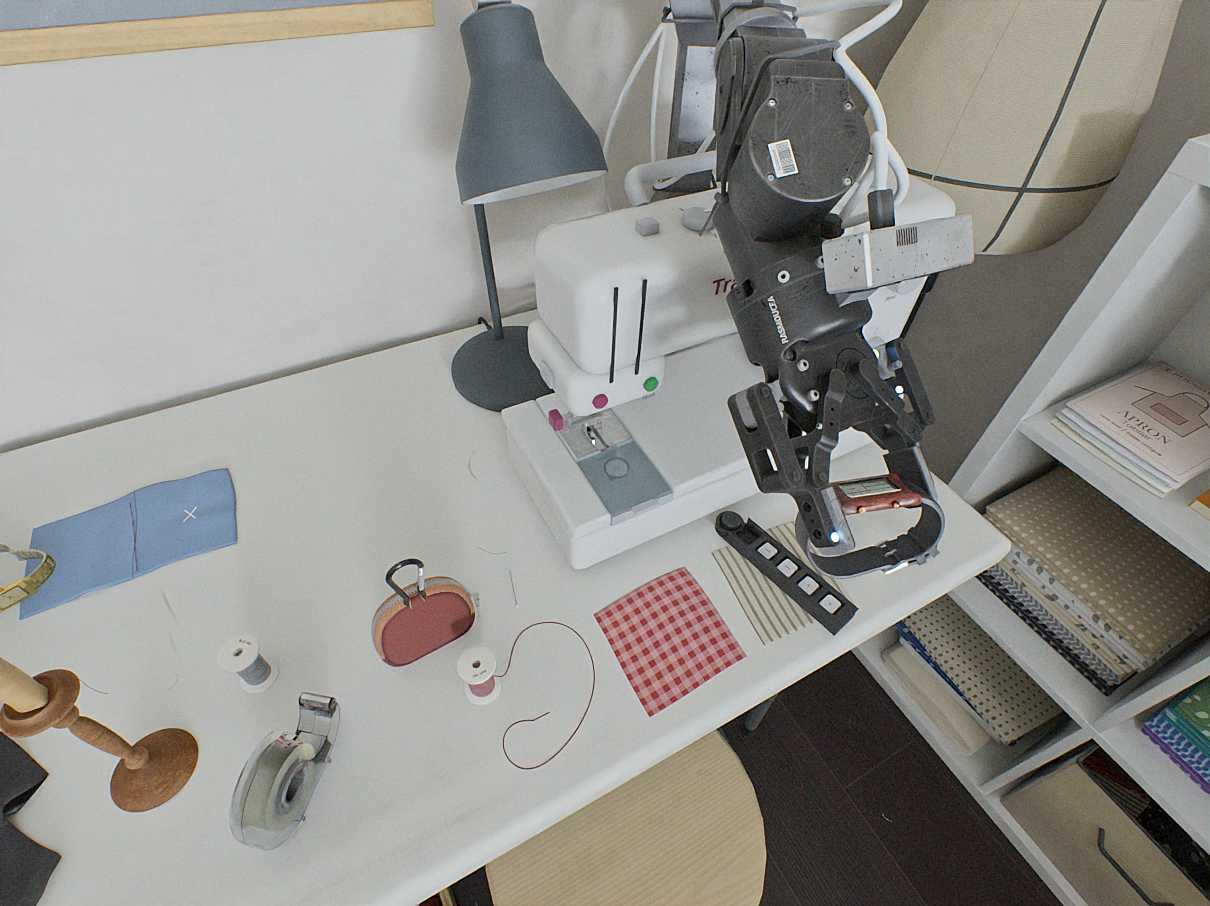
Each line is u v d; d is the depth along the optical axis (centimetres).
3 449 69.3
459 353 78.4
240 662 47.4
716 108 38.7
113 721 48.5
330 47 59.1
